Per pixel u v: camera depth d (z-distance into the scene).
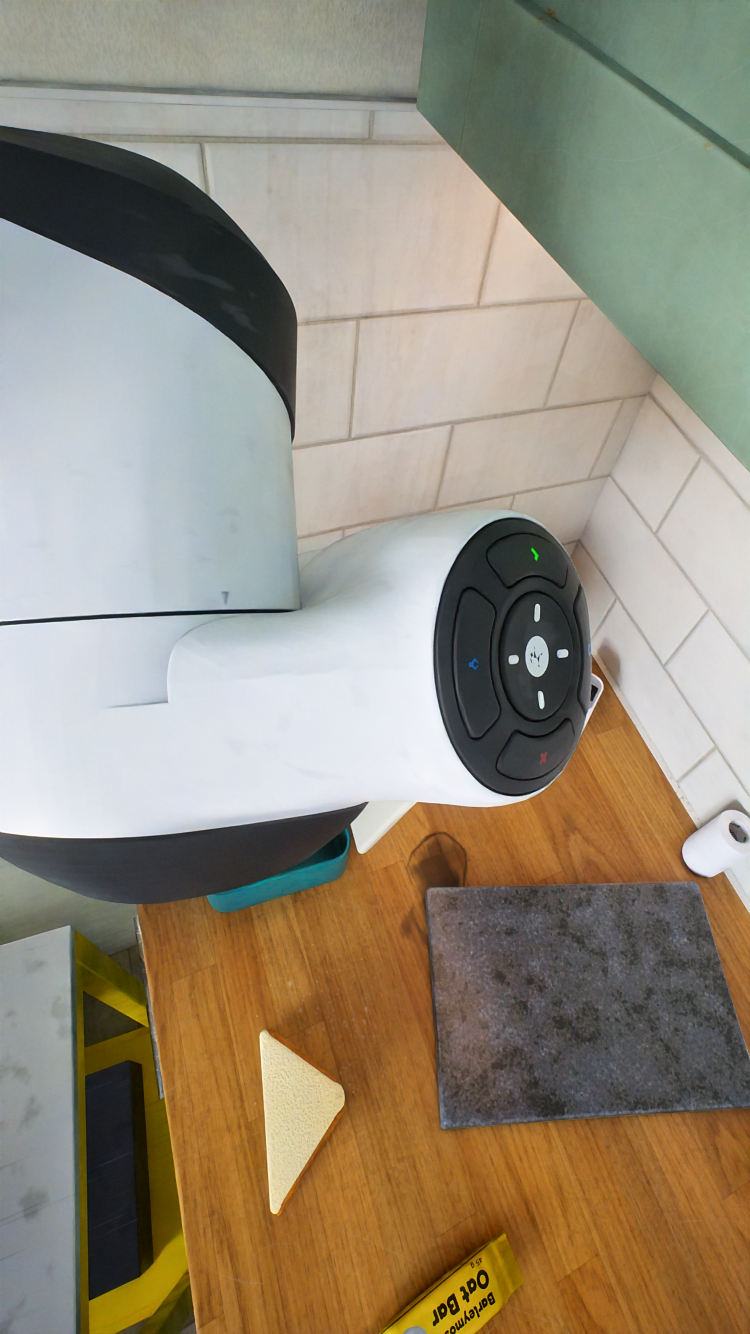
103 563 0.138
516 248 0.456
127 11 0.298
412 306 0.460
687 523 0.626
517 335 0.516
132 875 0.151
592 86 0.230
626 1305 0.481
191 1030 0.536
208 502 0.149
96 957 0.719
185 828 0.150
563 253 0.263
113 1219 0.958
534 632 0.161
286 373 0.175
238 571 0.155
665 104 0.207
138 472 0.140
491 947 0.593
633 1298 0.484
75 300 0.134
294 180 0.368
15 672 0.138
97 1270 0.927
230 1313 0.450
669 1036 0.572
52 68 0.303
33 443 0.135
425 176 0.395
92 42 0.301
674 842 0.691
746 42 0.184
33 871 0.152
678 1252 0.502
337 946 0.588
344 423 0.517
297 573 0.185
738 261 0.192
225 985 0.558
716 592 0.612
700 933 0.627
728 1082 0.559
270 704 0.145
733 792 0.650
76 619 0.153
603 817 0.696
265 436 0.165
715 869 0.648
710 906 0.657
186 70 0.321
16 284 0.130
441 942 0.589
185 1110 0.507
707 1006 0.590
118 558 0.139
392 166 0.383
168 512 0.143
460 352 0.507
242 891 0.548
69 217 0.132
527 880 0.646
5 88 0.295
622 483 0.700
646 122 0.212
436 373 0.514
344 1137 0.511
